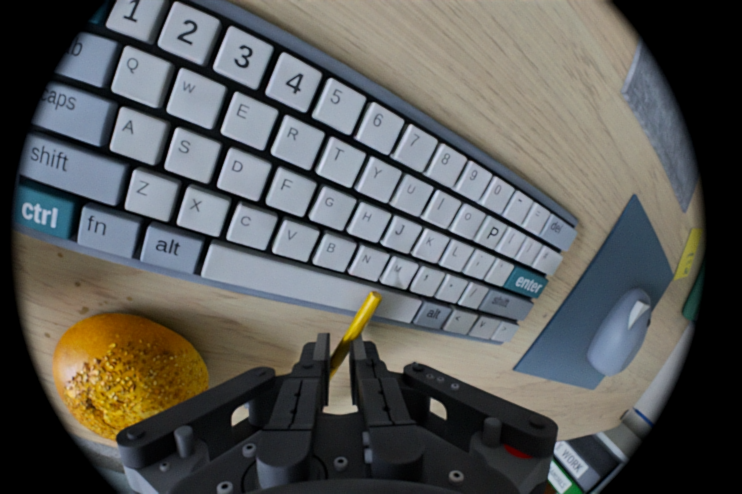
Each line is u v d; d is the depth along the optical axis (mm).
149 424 79
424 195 140
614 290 278
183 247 113
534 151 178
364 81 119
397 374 125
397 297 159
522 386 290
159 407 121
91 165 92
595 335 299
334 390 200
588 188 208
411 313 167
